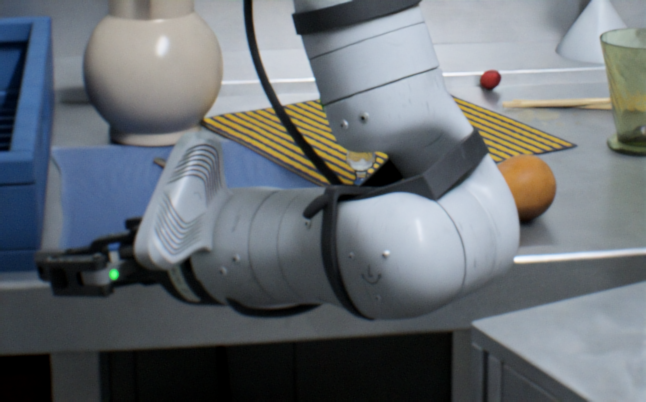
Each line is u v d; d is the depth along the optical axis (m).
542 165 1.535
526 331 1.248
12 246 1.391
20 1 1.993
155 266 1.035
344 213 0.971
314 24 0.963
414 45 0.967
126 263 1.106
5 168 1.376
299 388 2.196
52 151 1.718
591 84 1.996
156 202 1.046
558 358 1.202
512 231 0.986
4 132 1.743
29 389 1.832
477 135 0.983
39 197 1.455
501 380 1.239
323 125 1.820
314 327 1.391
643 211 1.576
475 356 1.264
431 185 0.957
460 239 0.956
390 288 0.941
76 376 1.404
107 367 2.040
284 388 2.192
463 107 1.892
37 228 1.412
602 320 1.268
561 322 1.264
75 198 1.582
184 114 1.725
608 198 1.611
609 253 1.428
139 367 2.149
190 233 1.050
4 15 1.992
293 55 2.035
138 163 1.687
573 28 2.056
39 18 1.842
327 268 0.981
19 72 1.858
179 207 1.043
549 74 1.992
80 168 1.666
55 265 1.115
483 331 1.250
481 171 0.986
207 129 1.805
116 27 1.715
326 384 2.202
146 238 1.033
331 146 1.746
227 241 1.050
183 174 1.051
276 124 1.820
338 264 0.975
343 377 2.204
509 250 0.985
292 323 1.387
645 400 1.137
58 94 1.889
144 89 1.697
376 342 2.202
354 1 0.954
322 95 0.977
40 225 1.456
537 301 1.424
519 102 1.891
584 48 2.030
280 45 2.063
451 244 0.947
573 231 1.524
